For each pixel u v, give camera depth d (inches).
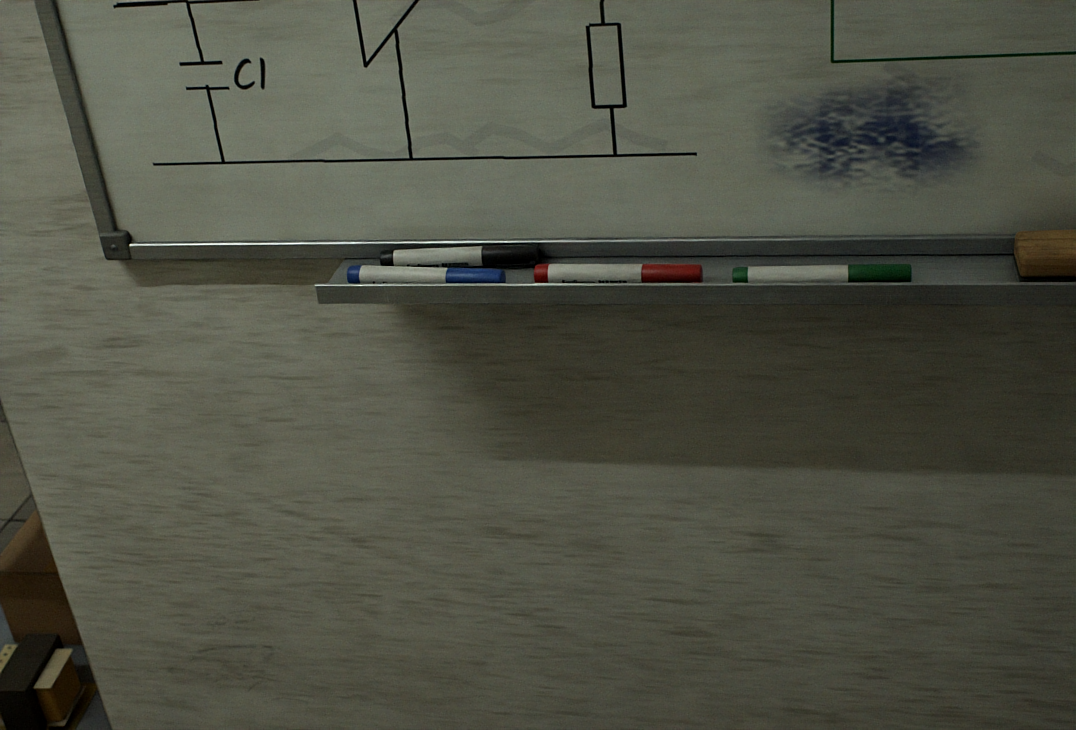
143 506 57.88
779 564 52.85
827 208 44.92
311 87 46.42
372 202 48.13
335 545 56.84
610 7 43.06
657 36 43.22
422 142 46.62
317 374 52.73
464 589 56.63
